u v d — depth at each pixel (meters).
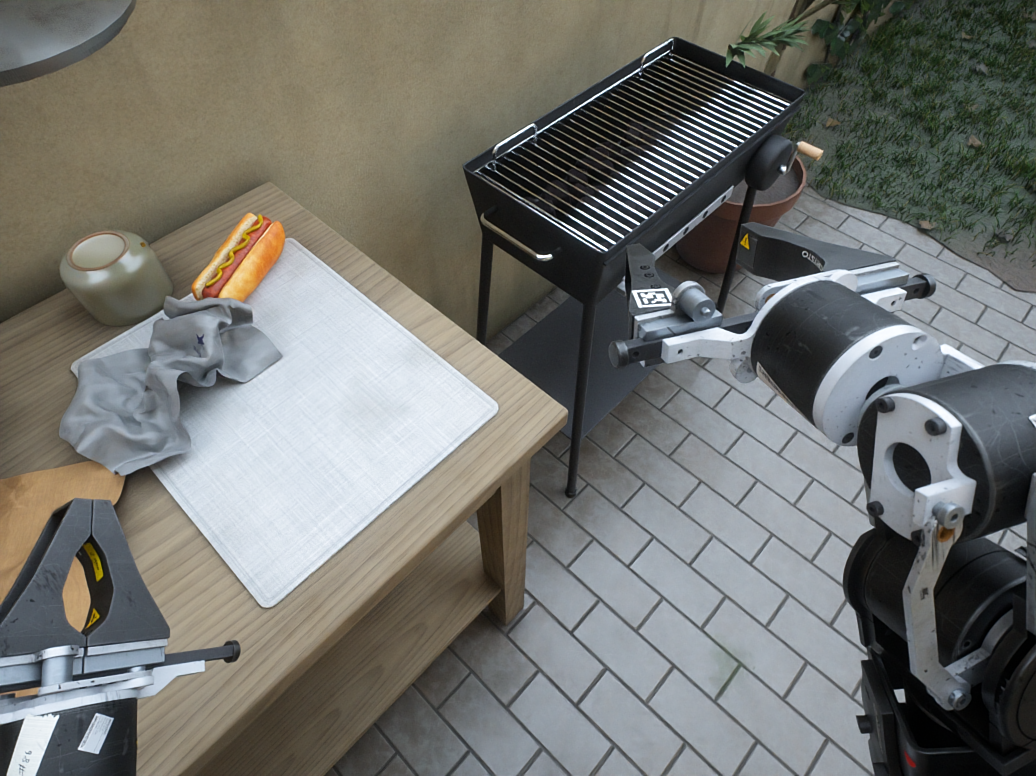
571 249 0.935
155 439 0.648
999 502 0.194
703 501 1.504
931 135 2.376
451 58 1.081
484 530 0.960
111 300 0.728
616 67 1.465
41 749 0.277
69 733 0.283
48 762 0.276
